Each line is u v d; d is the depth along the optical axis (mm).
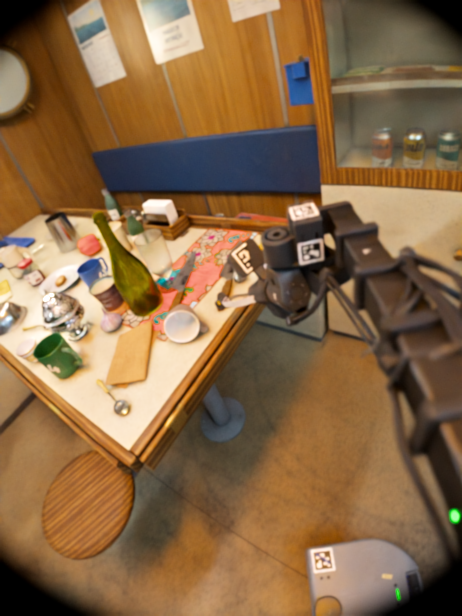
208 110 1426
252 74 1204
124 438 563
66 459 1379
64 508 770
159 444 558
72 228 1266
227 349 695
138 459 538
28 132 1715
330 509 995
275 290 422
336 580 726
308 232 349
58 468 1351
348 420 1213
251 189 1552
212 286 845
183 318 758
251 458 1199
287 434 1236
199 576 928
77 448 1413
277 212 1619
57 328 753
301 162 1313
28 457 1429
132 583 943
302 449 1176
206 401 1183
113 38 1395
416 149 864
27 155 1746
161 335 748
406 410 1176
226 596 867
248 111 1328
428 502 163
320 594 709
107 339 789
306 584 845
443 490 162
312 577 748
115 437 569
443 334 203
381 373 1326
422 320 209
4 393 1548
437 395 174
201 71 1305
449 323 198
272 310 503
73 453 1396
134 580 950
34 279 1096
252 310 758
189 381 627
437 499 918
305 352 1513
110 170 2063
